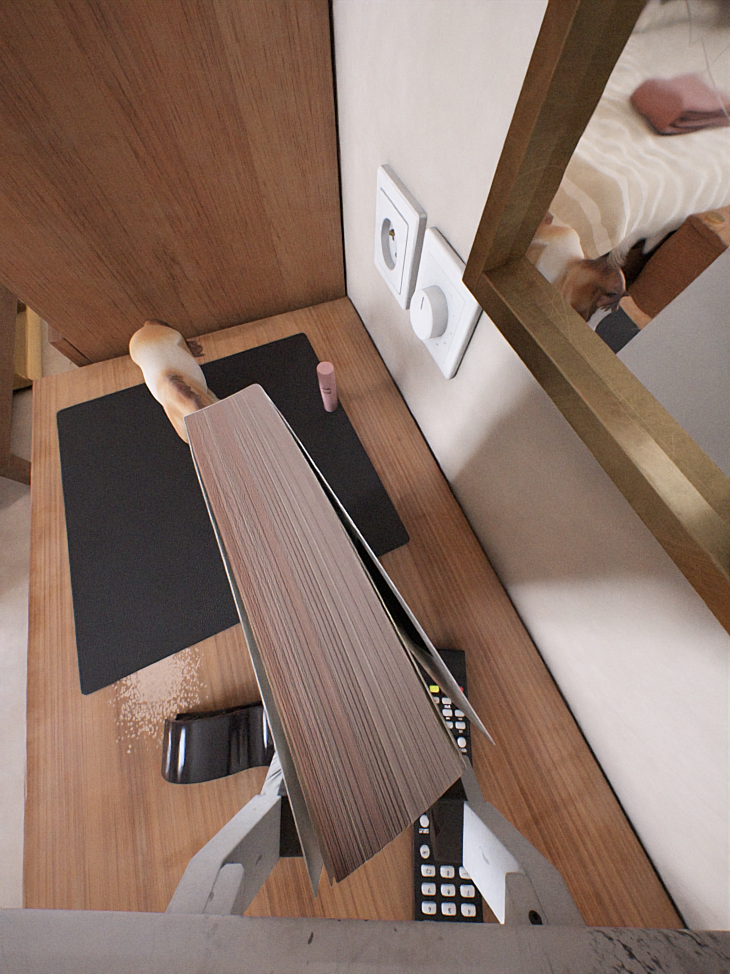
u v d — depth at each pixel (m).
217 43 0.246
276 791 0.088
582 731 0.274
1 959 0.050
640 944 0.054
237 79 0.265
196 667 0.287
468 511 0.342
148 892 0.231
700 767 0.170
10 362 1.172
